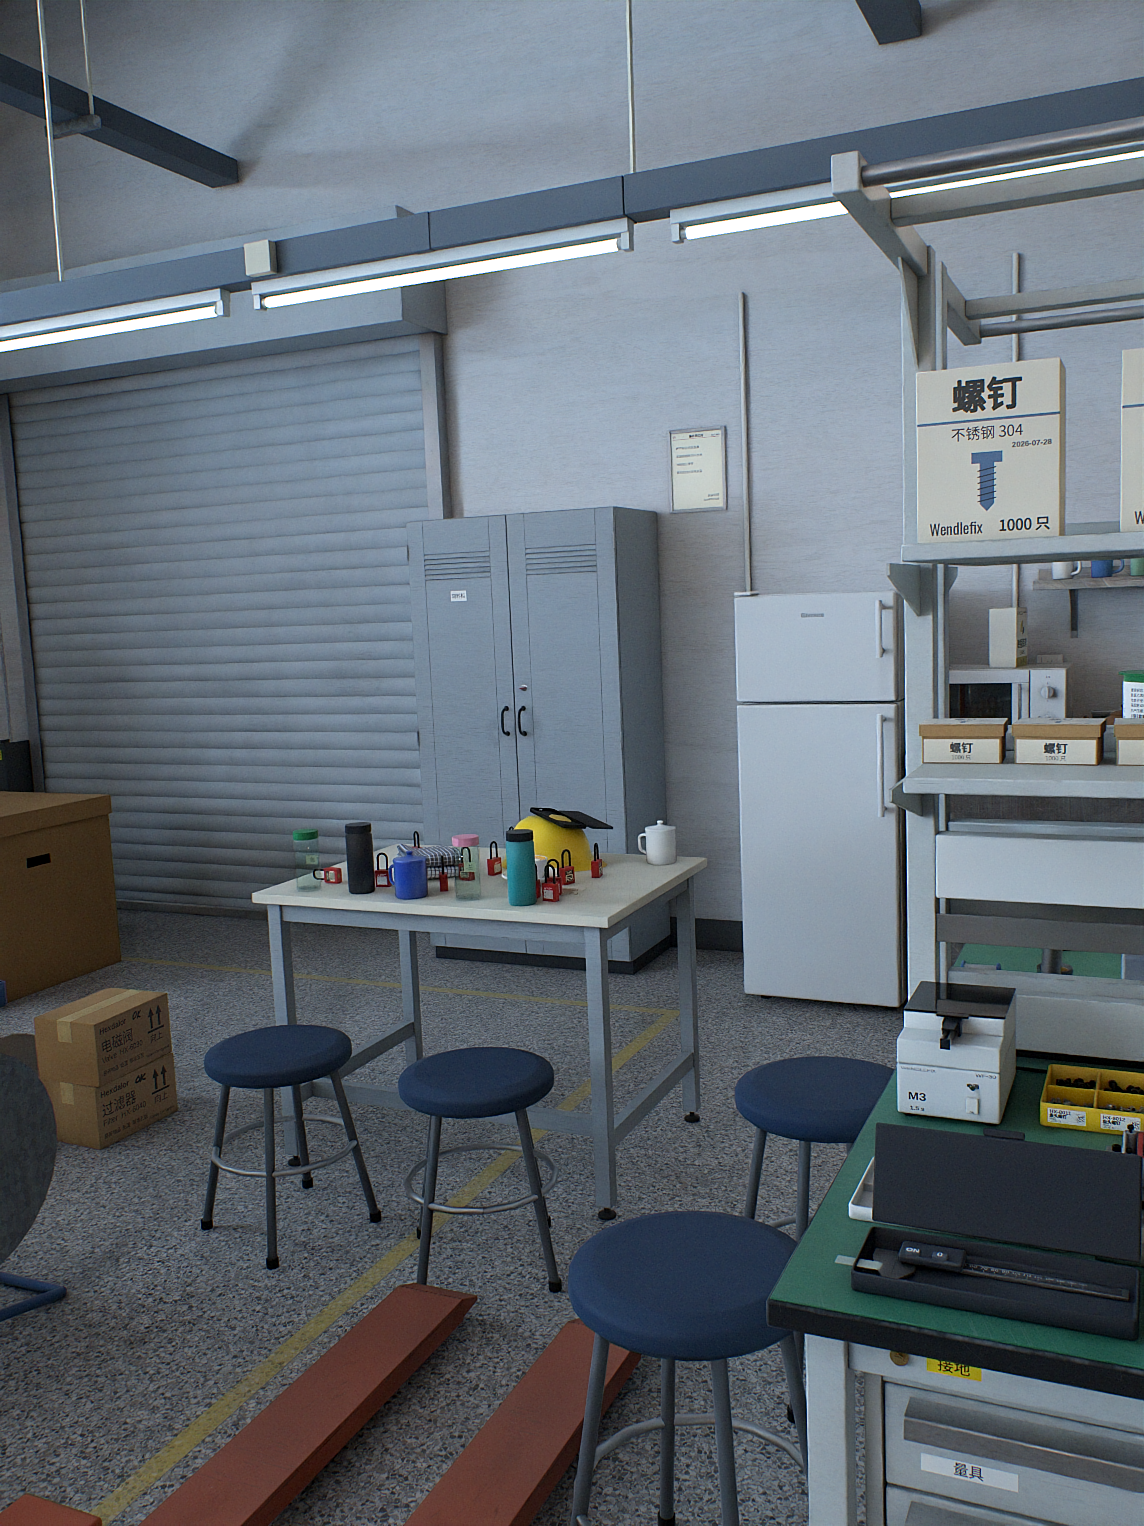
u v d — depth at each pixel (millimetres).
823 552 4966
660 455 5183
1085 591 4601
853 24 4672
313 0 5555
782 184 3241
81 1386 2480
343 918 3266
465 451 5538
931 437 1529
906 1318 1195
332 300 5296
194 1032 4577
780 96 4810
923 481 1539
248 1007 4844
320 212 5676
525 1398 2243
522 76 5213
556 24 5127
